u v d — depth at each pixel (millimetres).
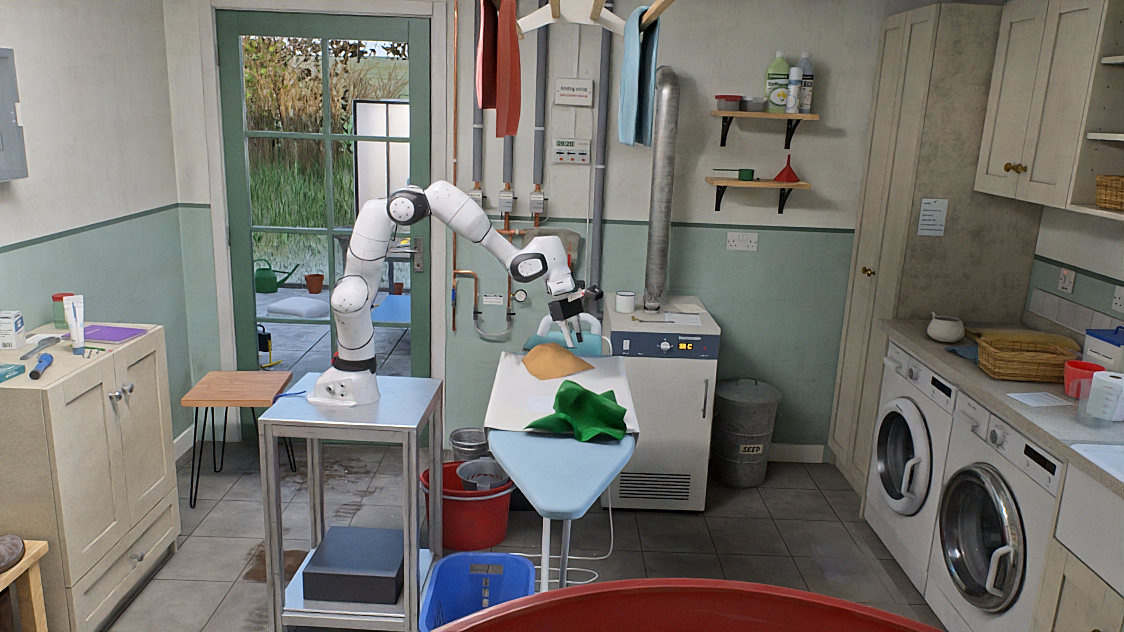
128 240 3355
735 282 3878
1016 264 3300
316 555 2631
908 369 3122
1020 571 2325
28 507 2295
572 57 3626
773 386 3866
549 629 153
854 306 3795
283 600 2515
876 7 3578
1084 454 2051
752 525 3443
